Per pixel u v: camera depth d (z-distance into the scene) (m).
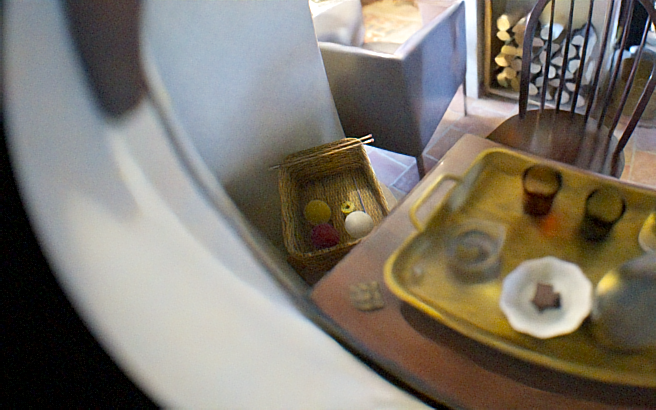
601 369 0.157
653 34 2.947
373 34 2.964
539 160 0.435
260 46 0.652
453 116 1.778
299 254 0.443
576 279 0.260
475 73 1.867
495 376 0.169
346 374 0.113
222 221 0.238
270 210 0.709
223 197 0.426
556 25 1.656
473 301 0.255
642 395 0.114
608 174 0.786
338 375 0.100
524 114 1.059
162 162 0.135
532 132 0.988
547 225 0.352
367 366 0.186
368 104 0.999
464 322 0.227
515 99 1.935
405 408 0.104
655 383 0.113
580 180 0.400
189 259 0.073
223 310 0.063
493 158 0.459
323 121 0.890
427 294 0.261
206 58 0.514
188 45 0.466
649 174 1.267
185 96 0.468
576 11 1.796
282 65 0.725
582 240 0.324
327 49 0.972
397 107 0.970
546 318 0.227
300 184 0.729
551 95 1.787
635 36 2.183
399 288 0.248
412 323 0.227
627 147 1.465
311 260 0.457
